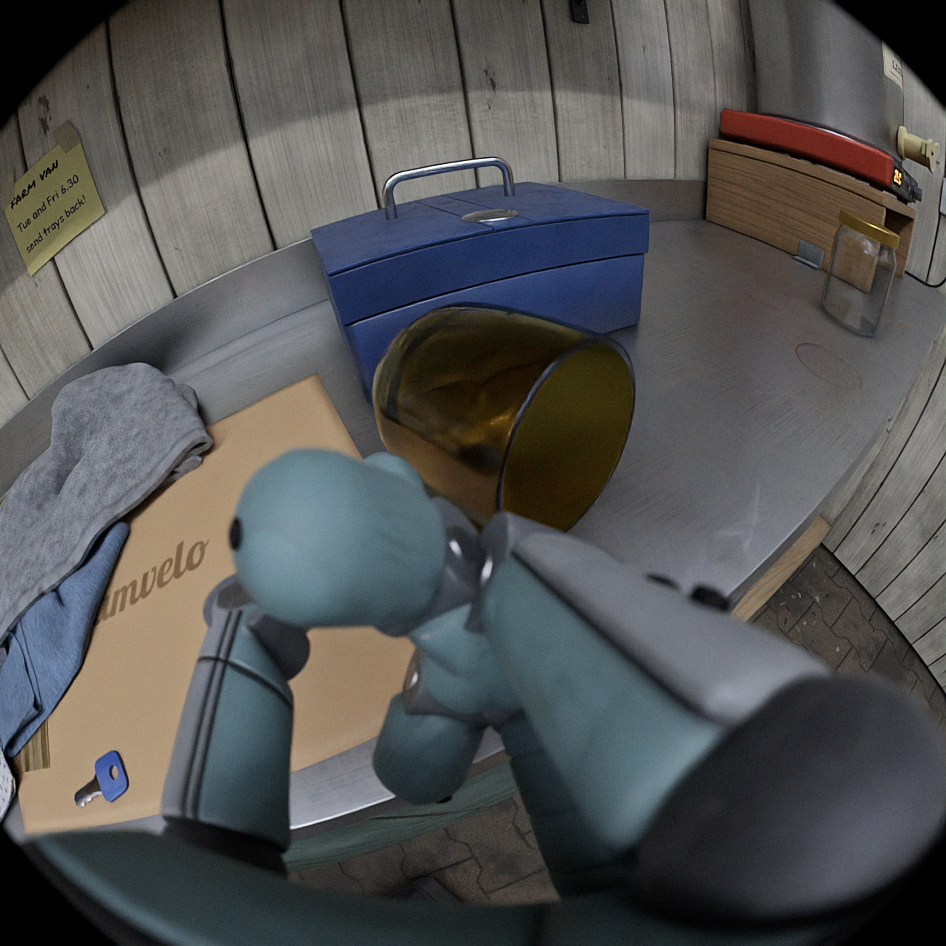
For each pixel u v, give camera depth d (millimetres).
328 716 126
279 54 201
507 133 355
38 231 172
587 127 379
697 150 452
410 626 59
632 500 177
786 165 347
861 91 184
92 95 121
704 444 195
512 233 203
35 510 200
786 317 288
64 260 211
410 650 142
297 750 117
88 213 200
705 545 156
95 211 204
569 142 387
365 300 197
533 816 56
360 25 210
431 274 202
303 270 360
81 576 158
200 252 298
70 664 127
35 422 268
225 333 357
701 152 457
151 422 229
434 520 52
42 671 117
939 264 382
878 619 815
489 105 324
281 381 286
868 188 255
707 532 160
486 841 673
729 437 196
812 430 192
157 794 96
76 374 279
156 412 234
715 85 373
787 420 200
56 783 83
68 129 128
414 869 628
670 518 168
